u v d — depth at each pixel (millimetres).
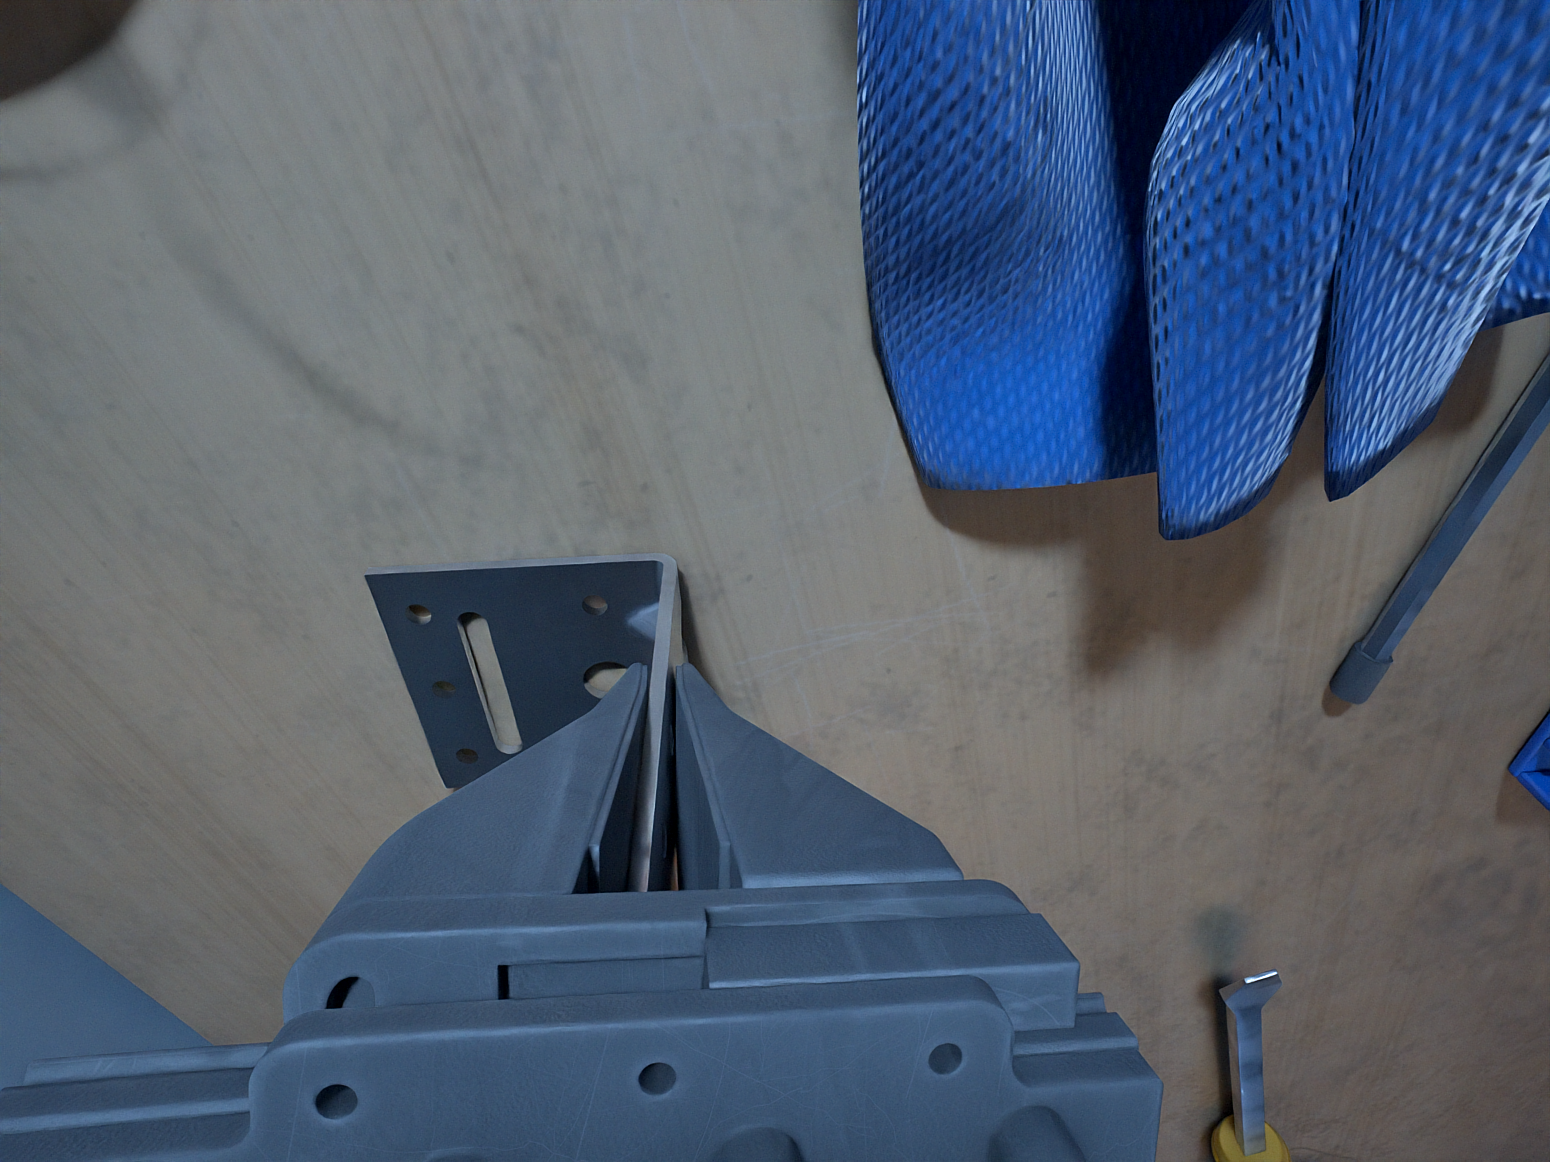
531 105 124
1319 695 202
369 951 65
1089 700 199
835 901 72
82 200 128
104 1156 53
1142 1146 64
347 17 117
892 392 149
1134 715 203
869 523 168
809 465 160
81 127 123
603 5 118
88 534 160
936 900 73
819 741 202
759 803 91
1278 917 256
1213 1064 308
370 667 182
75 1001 233
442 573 165
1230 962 269
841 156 130
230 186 128
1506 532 178
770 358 148
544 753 103
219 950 236
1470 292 100
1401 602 181
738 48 121
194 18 116
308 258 134
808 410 154
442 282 137
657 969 70
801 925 71
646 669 146
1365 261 93
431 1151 56
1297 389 108
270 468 154
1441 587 185
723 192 132
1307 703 204
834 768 207
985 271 129
